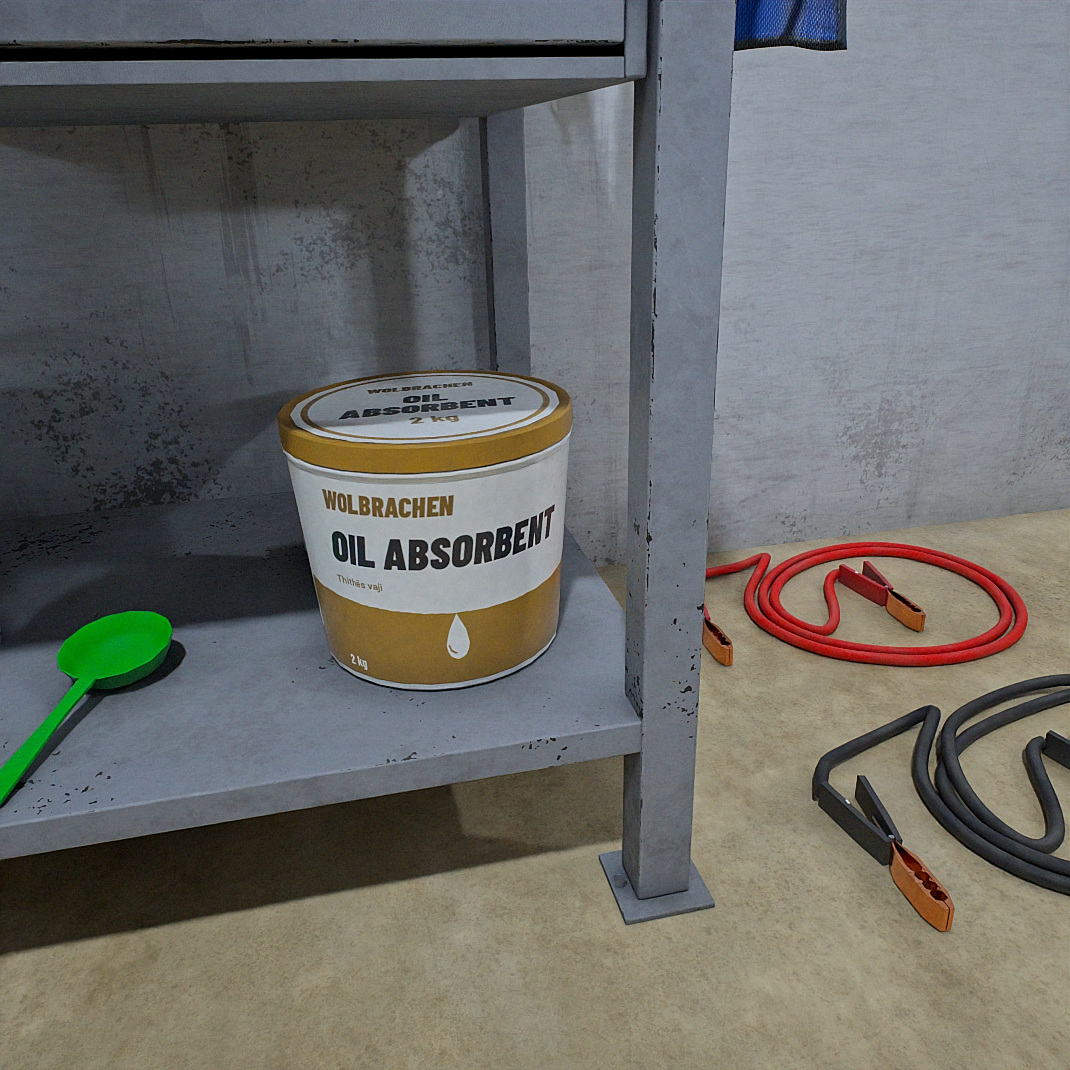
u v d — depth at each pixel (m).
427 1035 0.558
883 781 0.768
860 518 1.243
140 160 0.886
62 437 0.967
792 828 0.718
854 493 1.225
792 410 1.155
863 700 0.880
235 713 0.609
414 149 0.938
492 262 0.932
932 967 0.594
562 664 0.655
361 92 0.485
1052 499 1.307
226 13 0.392
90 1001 0.587
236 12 0.393
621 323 1.060
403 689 0.630
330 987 0.592
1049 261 1.157
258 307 0.962
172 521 0.937
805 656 0.958
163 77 0.399
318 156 0.920
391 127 0.925
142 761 0.563
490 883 0.673
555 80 0.441
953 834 0.702
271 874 0.687
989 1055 0.536
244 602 0.761
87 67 0.391
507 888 0.668
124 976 0.605
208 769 0.553
